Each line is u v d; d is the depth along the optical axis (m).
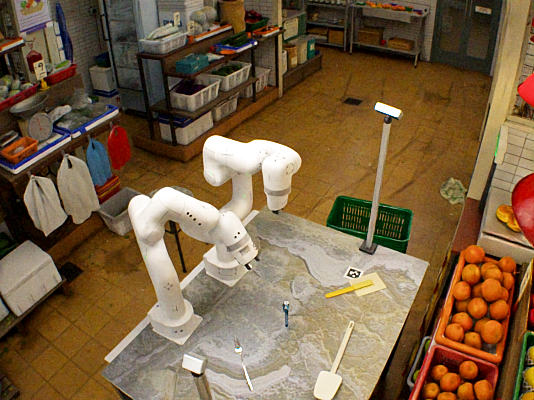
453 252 1.677
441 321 1.333
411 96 5.180
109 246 2.992
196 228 1.139
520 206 0.534
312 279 1.529
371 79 5.666
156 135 4.080
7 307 2.296
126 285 2.680
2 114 2.323
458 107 4.933
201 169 3.819
